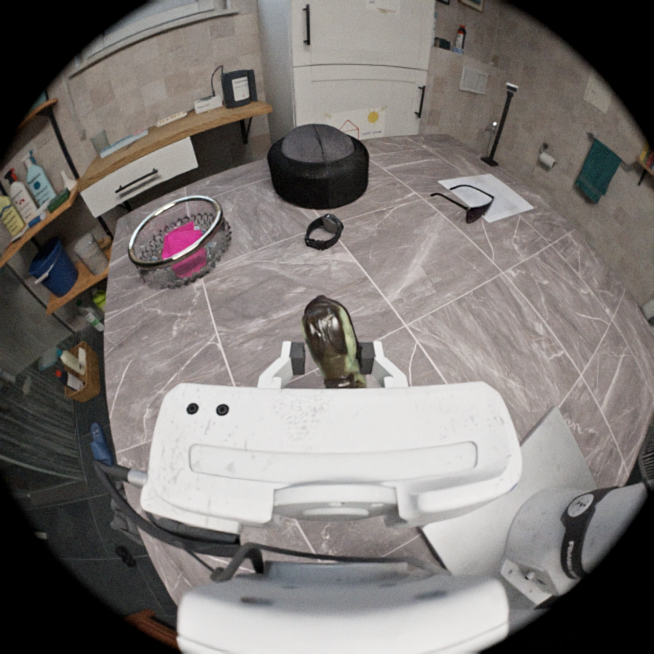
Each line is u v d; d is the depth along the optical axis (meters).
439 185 0.687
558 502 0.200
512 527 0.234
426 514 0.085
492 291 0.477
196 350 0.412
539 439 0.304
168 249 0.507
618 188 0.755
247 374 0.392
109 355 0.401
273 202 0.624
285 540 0.265
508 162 1.452
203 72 0.679
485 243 0.554
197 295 0.472
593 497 0.146
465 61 0.845
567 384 0.364
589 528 0.115
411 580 0.057
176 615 0.483
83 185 0.531
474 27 0.758
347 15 0.470
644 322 0.433
